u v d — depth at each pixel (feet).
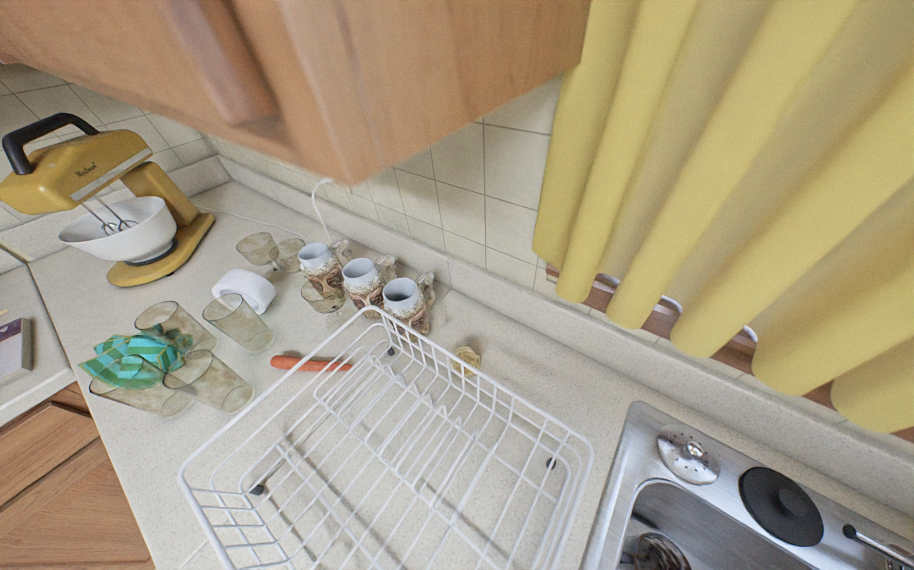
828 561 1.145
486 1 0.465
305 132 0.373
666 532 1.657
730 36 0.725
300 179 2.775
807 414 1.229
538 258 1.603
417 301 1.716
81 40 0.473
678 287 1.216
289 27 0.274
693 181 0.740
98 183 2.194
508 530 1.269
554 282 1.662
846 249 0.835
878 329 0.709
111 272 2.533
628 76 0.689
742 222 0.938
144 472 1.508
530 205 1.413
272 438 1.590
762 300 0.823
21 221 2.764
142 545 2.936
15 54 1.126
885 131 0.528
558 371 1.769
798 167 0.772
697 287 1.139
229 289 2.153
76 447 2.225
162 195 2.771
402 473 1.441
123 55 0.399
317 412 1.676
